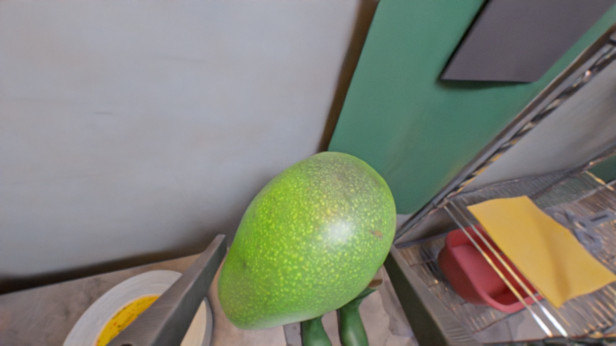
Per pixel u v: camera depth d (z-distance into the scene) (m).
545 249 0.529
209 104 0.232
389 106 0.230
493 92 0.276
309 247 0.068
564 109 0.475
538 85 0.278
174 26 0.174
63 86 0.183
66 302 0.271
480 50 0.200
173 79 0.203
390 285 0.992
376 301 0.937
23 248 0.316
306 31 0.205
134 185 0.286
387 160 0.312
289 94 0.250
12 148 0.208
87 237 0.338
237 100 0.238
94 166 0.248
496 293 0.879
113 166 0.255
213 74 0.210
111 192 0.284
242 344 0.271
